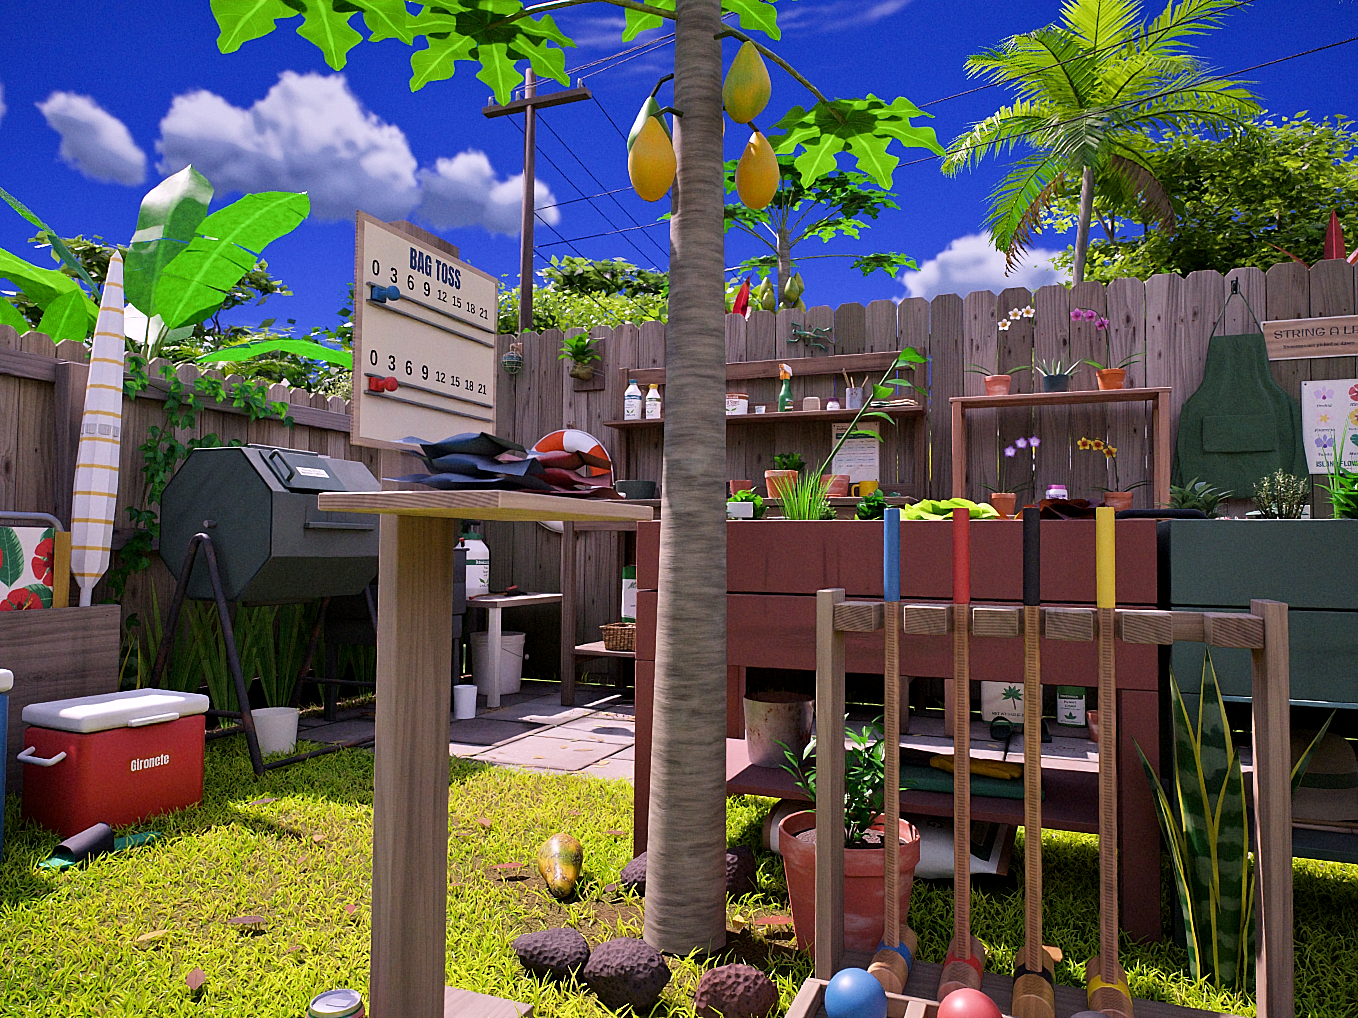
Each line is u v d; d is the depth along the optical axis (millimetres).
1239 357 3534
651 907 1573
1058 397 3579
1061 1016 1258
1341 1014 1339
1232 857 1404
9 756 2382
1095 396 3548
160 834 2106
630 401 4355
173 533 2869
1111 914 1243
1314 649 1512
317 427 3815
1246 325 3566
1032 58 25594
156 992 1396
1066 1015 1261
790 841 1533
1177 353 3652
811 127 2253
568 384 4678
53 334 6075
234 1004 1362
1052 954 1505
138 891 1780
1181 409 3591
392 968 1145
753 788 1941
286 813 2329
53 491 2769
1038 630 1296
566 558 3963
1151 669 1600
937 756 2016
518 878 1887
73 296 6078
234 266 7740
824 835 1362
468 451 1021
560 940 1460
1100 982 1249
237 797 2413
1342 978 1466
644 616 1964
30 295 7173
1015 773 1894
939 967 1402
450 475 1011
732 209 5379
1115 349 3735
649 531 1968
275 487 2746
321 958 1501
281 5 1631
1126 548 1622
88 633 2581
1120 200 30238
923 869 1847
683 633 1584
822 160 2404
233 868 1931
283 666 3561
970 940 1378
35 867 1856
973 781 1885
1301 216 28547
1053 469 3805
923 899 1798
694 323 1621
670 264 1664
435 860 1226
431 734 1220
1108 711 1255
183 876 1870
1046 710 3793
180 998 1375
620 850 2058
